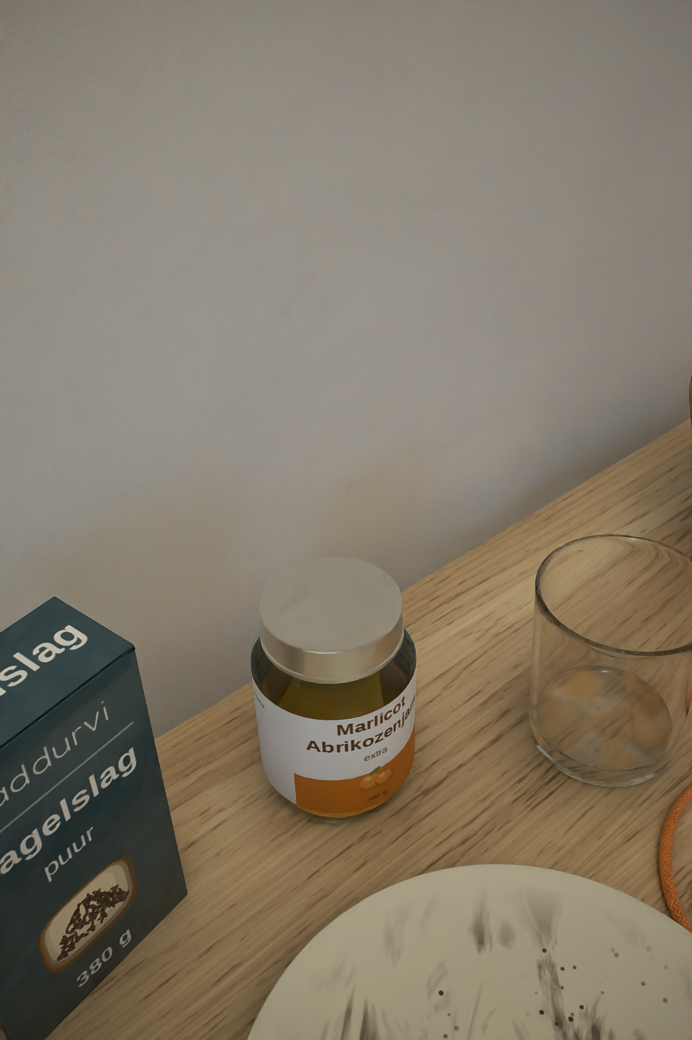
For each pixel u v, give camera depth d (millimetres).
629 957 380
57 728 315
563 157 540
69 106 351
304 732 409
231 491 491
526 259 560
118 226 385
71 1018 379
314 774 424
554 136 528
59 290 381
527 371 610
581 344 636
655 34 544
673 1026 361
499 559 593
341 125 433
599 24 511
